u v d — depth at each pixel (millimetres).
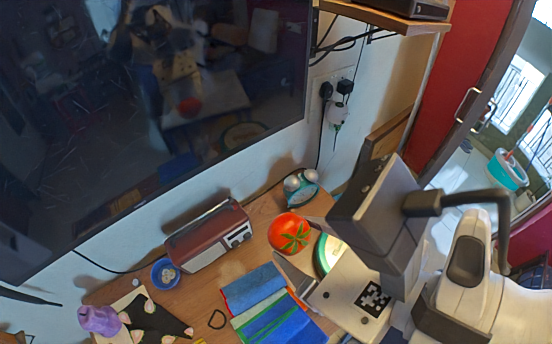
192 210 537
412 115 772
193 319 435
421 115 1287
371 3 268
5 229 149
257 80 306
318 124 648
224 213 504
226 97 293
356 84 632
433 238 1297
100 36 142
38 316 336
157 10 162
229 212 506
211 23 207
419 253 101
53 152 170
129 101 207
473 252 87
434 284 116
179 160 312
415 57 790
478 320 70
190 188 481
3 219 143
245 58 268
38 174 166
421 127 1332
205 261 496
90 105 177
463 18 713
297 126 587
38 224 192
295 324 411
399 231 80
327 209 627
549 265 634
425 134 1328
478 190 52
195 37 208
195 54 222
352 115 755
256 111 348
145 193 306
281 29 267
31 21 84
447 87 1022
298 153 687
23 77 106
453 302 87
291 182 538
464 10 681
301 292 187
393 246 78
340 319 147
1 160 120
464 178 1619
